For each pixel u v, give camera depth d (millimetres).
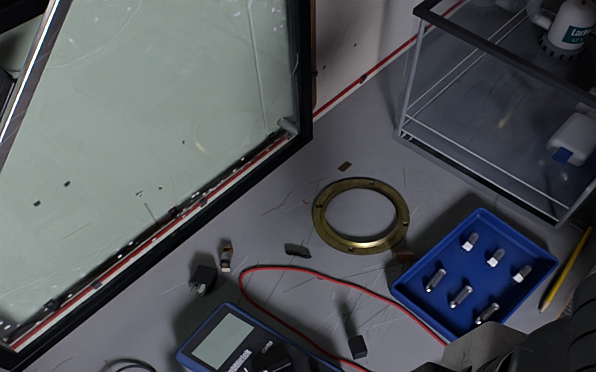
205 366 588
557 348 249
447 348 347
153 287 664
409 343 658
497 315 683
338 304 675
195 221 636
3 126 328
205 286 664
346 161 790
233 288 673
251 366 592
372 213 748
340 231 729
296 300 673
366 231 733
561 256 741
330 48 718
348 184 765
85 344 621
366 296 684
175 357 595
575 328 215
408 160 802
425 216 754
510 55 577
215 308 657
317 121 824
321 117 828
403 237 733
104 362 613
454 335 644
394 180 781
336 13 676
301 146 721
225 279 678
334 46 723
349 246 714
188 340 602
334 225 733
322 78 753
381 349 651
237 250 700
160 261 682
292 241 714
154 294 659
